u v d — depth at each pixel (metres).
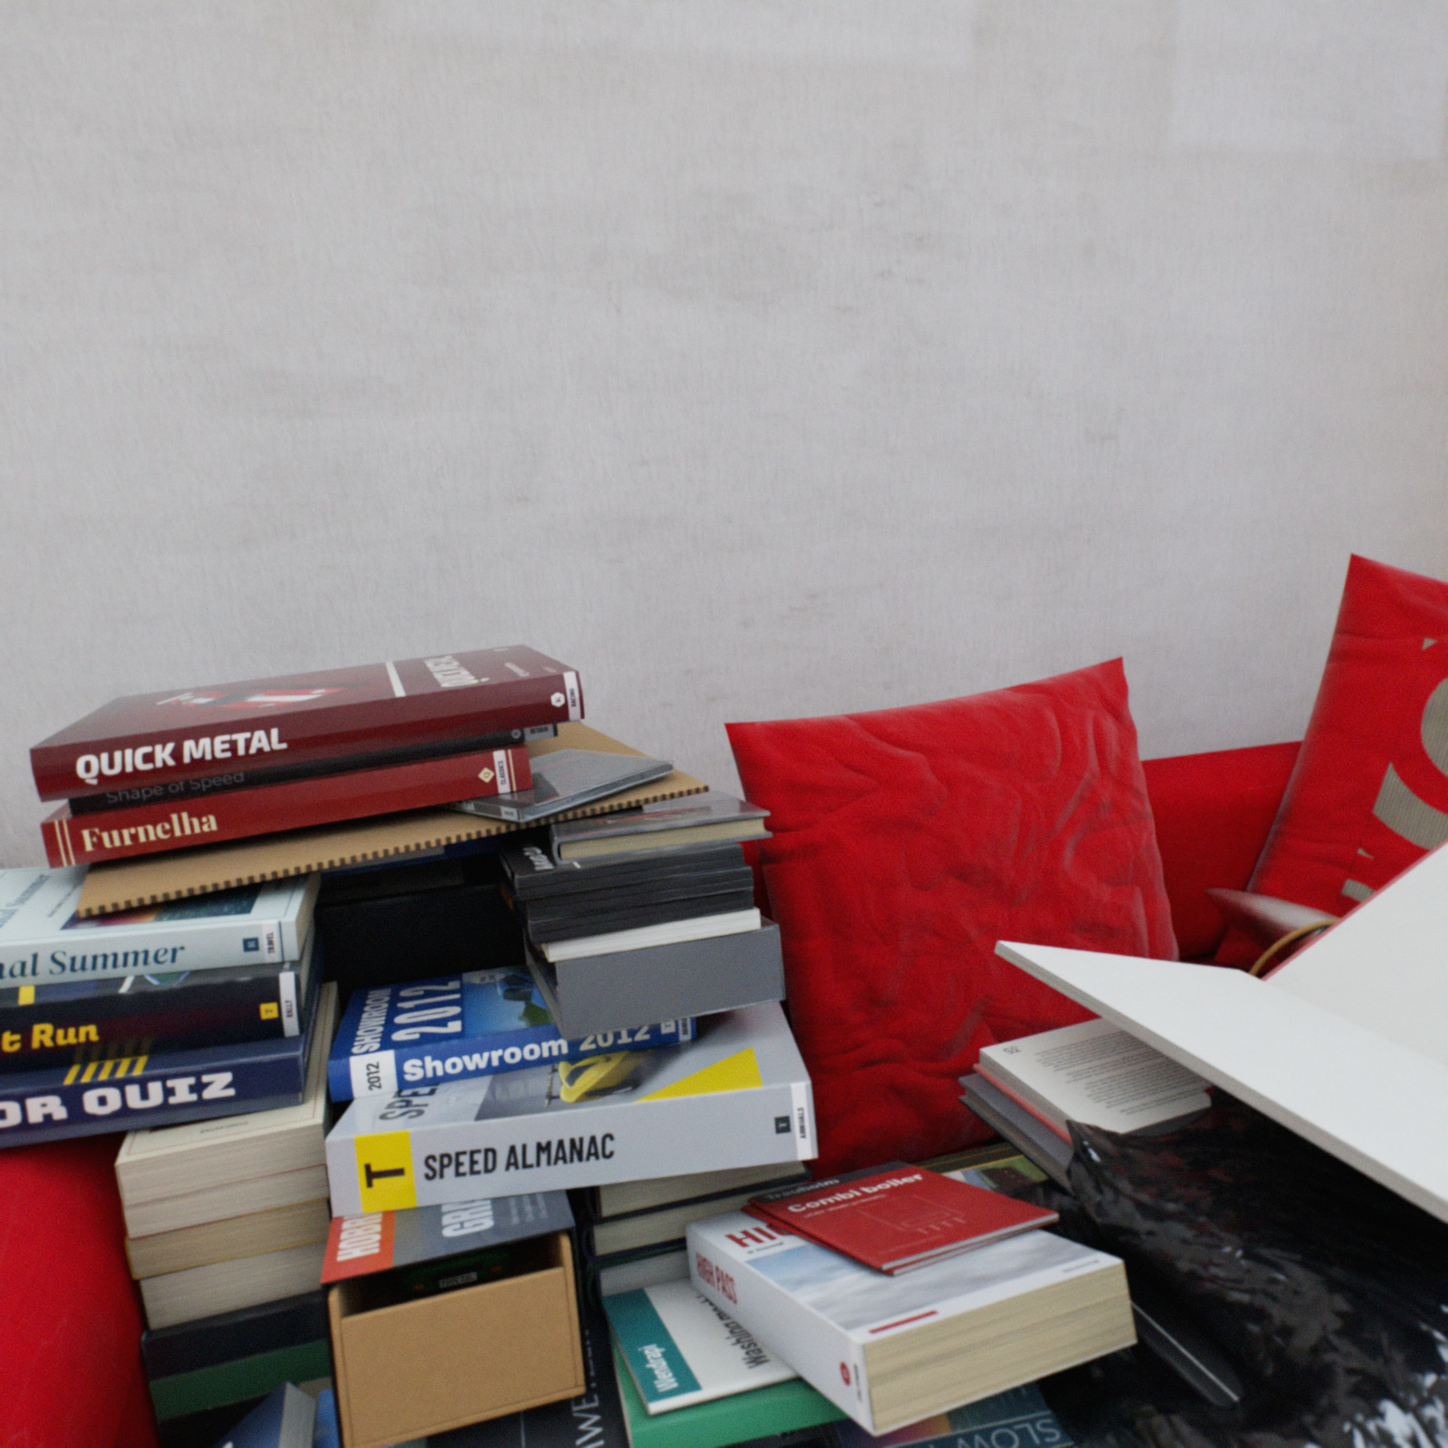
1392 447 1.456
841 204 1.180
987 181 1.218
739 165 1.141
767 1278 0.513
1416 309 1.414
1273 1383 0.455
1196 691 1.462
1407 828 0.999
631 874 0.633
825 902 0.855
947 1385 0.439
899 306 1.224
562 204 1.103
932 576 1.314
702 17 1.097
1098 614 1.391
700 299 1.162
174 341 1.037
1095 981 0.629
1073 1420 0.484
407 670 0.864
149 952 0.613
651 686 1.250
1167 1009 0.604
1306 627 1.487
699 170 1.131
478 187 1.078
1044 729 0.926
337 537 1.119
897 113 1.173
